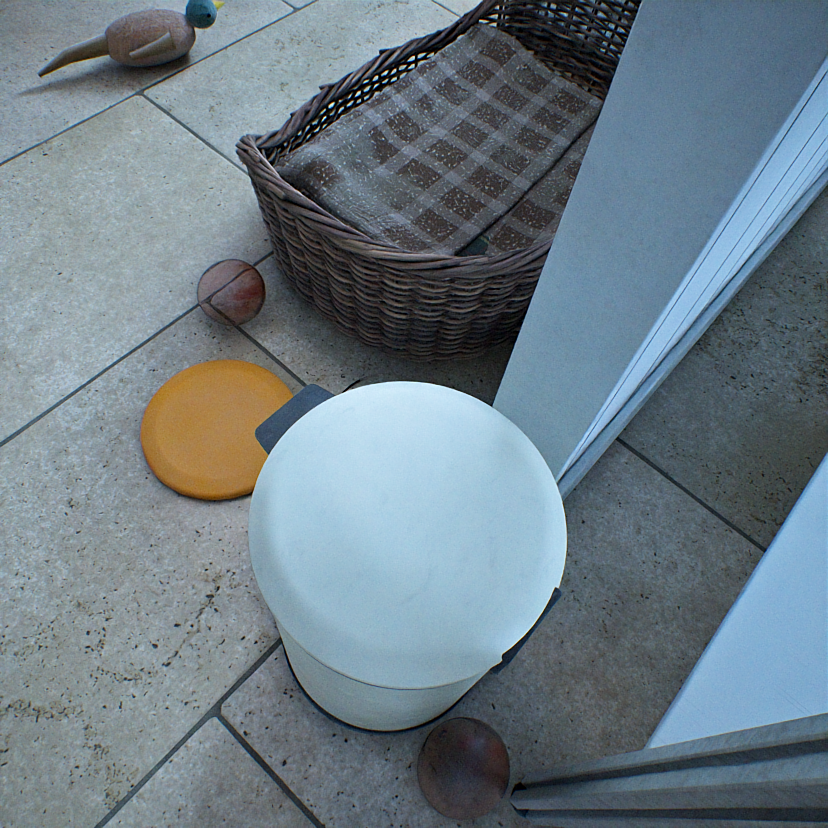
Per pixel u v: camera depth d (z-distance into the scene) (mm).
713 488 987
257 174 863
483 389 1035
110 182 1173
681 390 1066
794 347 1128
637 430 1024
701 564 929
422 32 1460
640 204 458
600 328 560
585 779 572
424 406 572
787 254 1232
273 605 501
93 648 812
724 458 1013
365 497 517
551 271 556
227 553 880
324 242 872
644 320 522
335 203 1039
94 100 1269
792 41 338
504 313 973
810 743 293
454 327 948
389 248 813
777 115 365
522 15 1282
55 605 832
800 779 274
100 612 832
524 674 840
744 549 946
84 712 779
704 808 387
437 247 1042
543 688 834
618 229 484
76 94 1272
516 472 550
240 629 837
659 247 470
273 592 501
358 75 1185
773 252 1231
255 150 888
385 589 489
